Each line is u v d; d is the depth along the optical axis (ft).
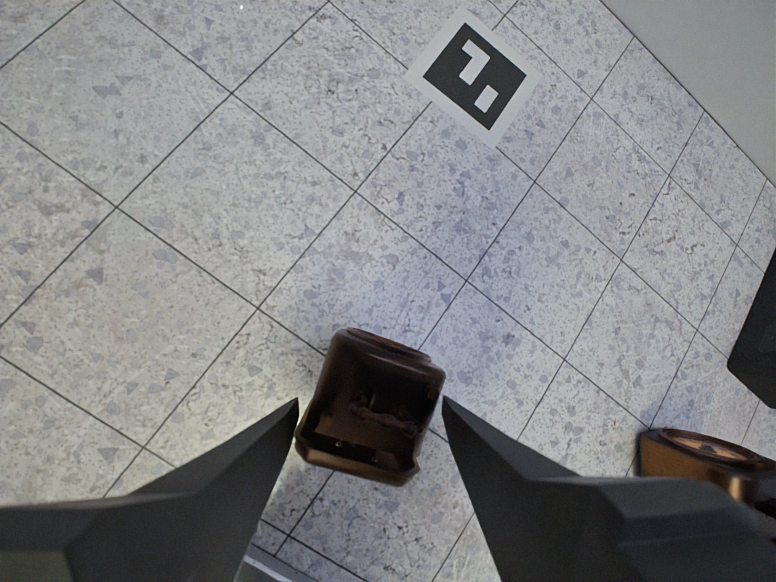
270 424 0.288
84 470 0.435
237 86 0.518
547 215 0.633
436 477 0.546
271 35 0.537
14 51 0.450
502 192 0.614
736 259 0.745
